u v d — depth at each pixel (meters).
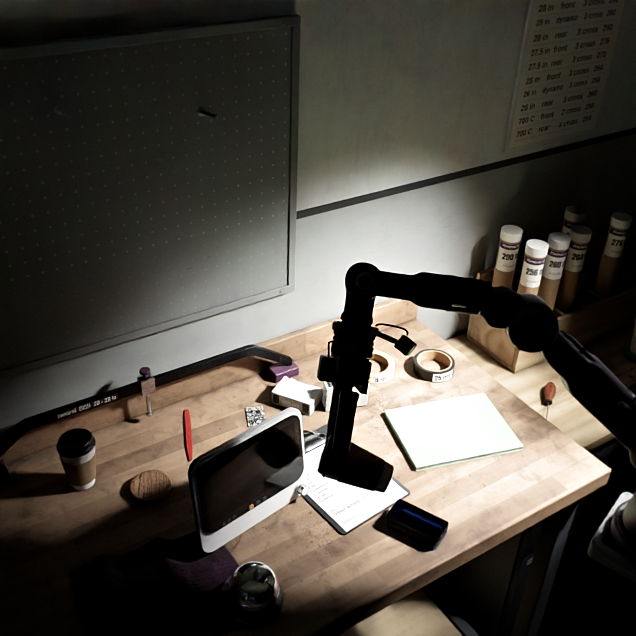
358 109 1.543
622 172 2.141
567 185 2.034
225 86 1.343
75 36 1.183
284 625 1.198
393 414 1.603
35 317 1.357
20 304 1.329
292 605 1.228
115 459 1.481
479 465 1.503
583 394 1.119
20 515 1.360
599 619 2.275
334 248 1.688
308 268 1.675
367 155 1.613
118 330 1.465
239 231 1.508
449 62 1.613
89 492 1.410
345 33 1.442
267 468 1.328
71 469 1.370
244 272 1.563
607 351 2.044
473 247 1.945
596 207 2.154
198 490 1.231
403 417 1.596
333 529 1.359
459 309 1.095
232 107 1.369
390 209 1.724
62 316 1.385
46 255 1.312
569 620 2.269
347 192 1.632
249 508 1.323
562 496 1.445
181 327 1.563
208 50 1.294
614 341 2.084
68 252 1.332
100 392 1.531
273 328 1.704
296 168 1.504
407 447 1.522
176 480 1.442
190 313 1.539
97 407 1.517
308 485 1.438
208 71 1.312
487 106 1.735
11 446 1.452
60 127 1.221
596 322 2.048
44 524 1.345
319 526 1.363
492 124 1.771
